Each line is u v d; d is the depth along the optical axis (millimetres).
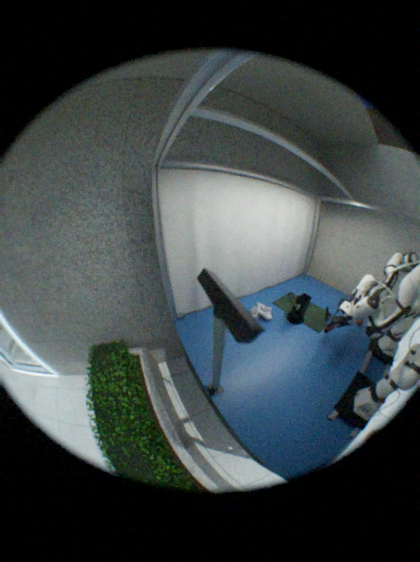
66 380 683
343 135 512
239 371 548
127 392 473
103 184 506
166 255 673
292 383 438
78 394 604
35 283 457
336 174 985
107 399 367
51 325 585
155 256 819
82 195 472
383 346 351
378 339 438
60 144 219
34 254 412
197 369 565
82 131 253
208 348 689
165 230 661
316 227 1211
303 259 1413
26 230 328
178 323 866
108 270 712
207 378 518
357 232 1033
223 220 780
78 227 532
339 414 177
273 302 1050
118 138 402
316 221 1196
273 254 1118
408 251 457
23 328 406
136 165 538
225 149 685
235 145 692
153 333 1060
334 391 313
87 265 636
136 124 392
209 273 254
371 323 310
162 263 681
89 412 466
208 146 637
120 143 426
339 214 1179
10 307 309
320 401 296
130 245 723
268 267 1159
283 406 337
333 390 321
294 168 981
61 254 526
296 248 1248
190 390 998
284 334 743
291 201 960
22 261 360
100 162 434
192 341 733
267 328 806
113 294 781
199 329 822
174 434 370
